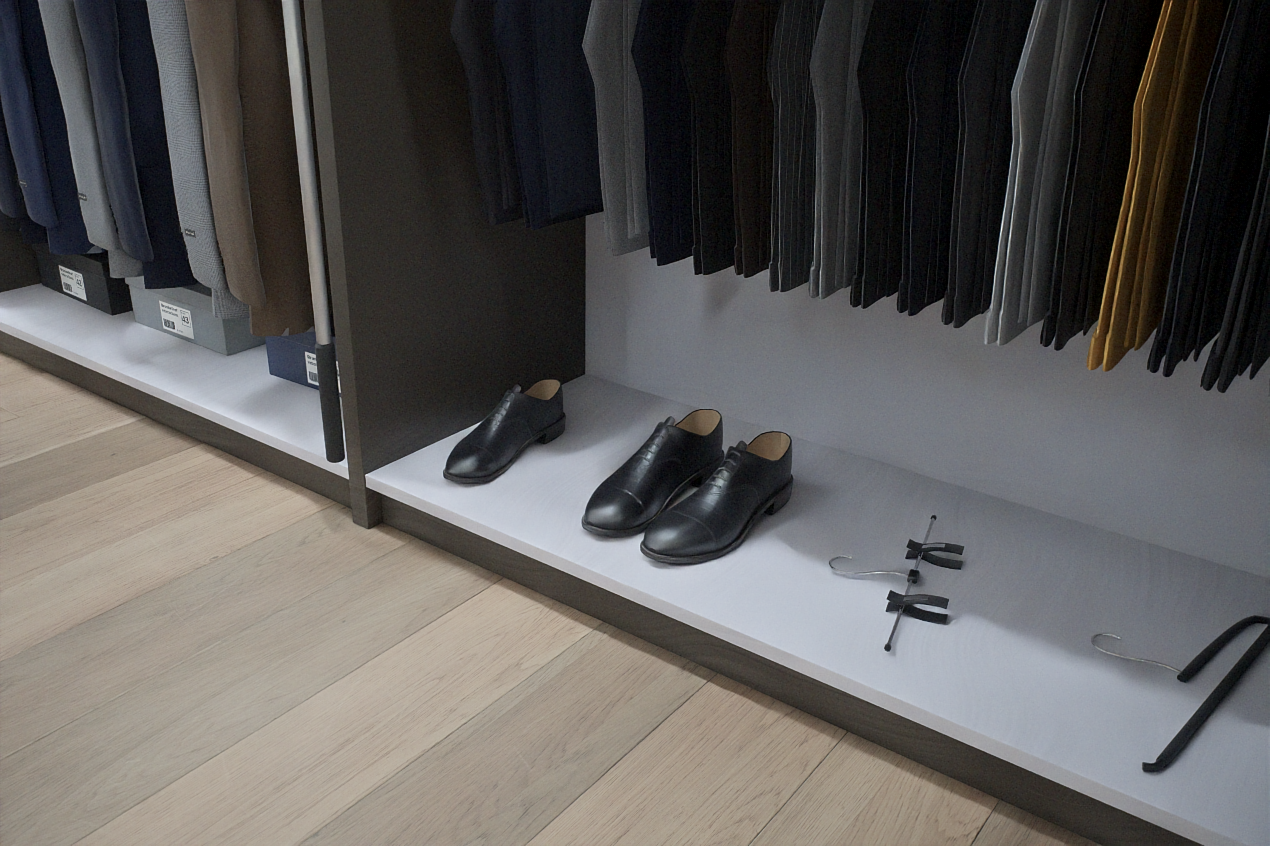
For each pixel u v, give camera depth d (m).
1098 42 1.040
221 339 2.240
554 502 1.705
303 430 1.929
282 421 1.962
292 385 2.113
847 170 1.298
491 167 1.630
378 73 1.598
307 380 2.100
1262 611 1.461
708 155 1.382
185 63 1.744
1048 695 1.294
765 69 1.319
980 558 1.572
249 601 1.626
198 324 2.274
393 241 1.702
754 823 1.240
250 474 1.994
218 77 1.686
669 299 2.007
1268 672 1.341
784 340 1.888
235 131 1.717
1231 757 1.202
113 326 2.399
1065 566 1.556
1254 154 1.146
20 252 2.615
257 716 1.393
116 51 1.884
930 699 1.284
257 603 1.622
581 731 1.376
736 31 1.261
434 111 1.701
